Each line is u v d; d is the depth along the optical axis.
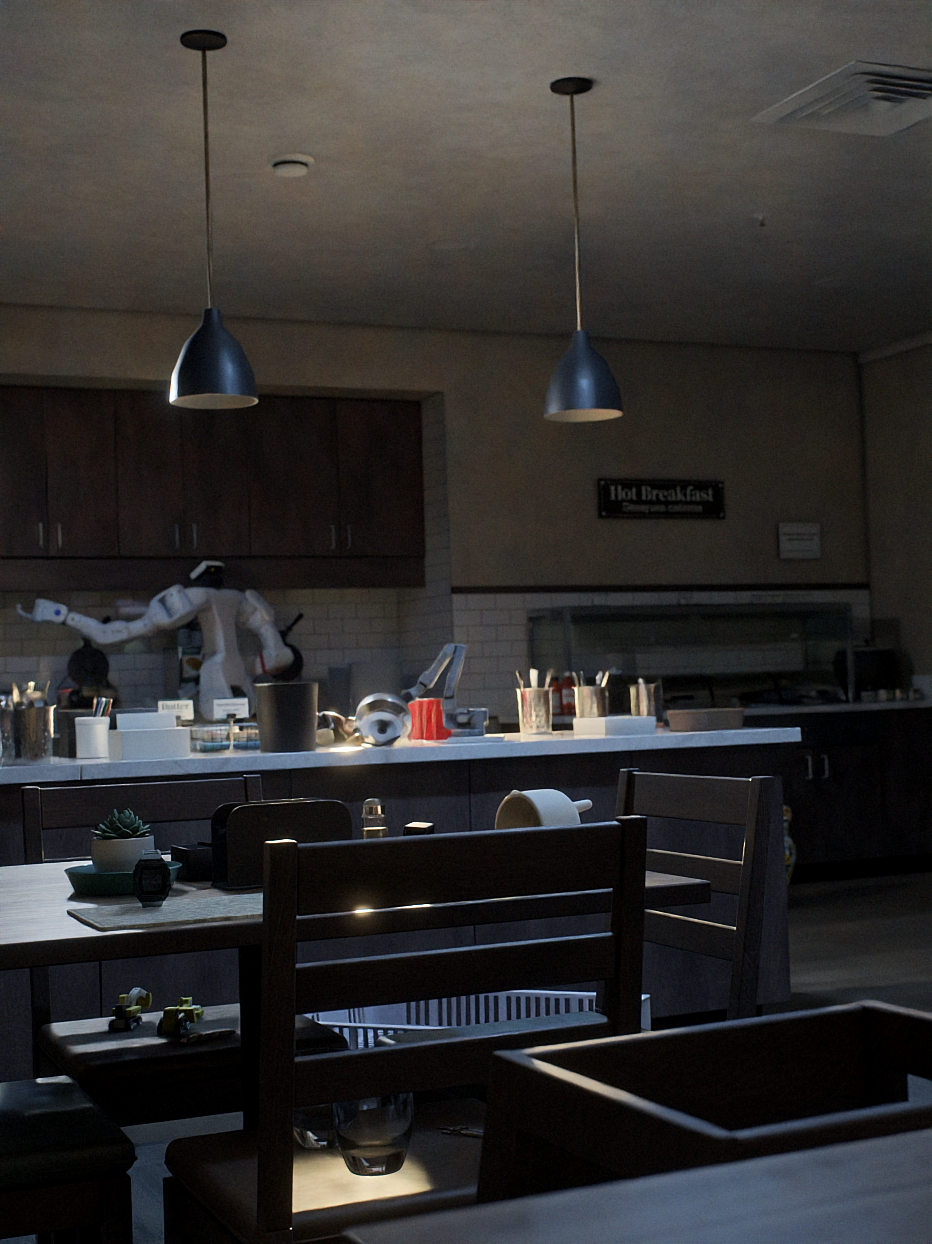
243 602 7.630
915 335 8.954
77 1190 2.092
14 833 3.985
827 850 8.359
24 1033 3.973
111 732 4.250
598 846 1.841
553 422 8.627
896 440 9.137
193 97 5.054
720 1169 0.900
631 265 7.277
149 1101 2.593
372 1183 1.884
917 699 8.660
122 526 7.995
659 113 5.341
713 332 8.744
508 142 5.574
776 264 7.349
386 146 5.572
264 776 4.235
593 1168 1.334
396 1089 1.776
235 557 8.231
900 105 5.309
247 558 8.255
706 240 6.906
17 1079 3.962
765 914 4.806
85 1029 2.824
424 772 4.408
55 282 7.225
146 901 2.053
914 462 9.006
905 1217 0.810
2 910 2.136
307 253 6.892
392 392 8.370
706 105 5.282
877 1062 1.441
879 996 5.397
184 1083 2.615
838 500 9.311
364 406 8.513
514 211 6.387
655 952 4.658
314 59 4.785
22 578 7.823
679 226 6.679
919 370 8.957
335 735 4.835
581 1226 0.814
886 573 9.232
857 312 8.381
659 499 8.832
